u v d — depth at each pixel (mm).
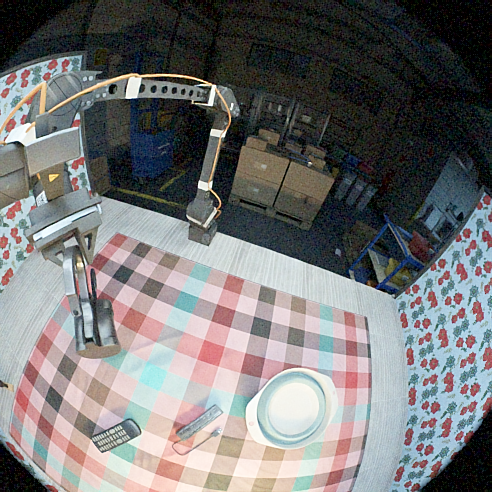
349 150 4487
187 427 308
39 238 118
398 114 3257
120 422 265
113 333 190
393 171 3840
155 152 2141
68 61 210
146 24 1211
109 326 191
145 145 2021
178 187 2537
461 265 357
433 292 509
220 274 676
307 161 1890
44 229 119
